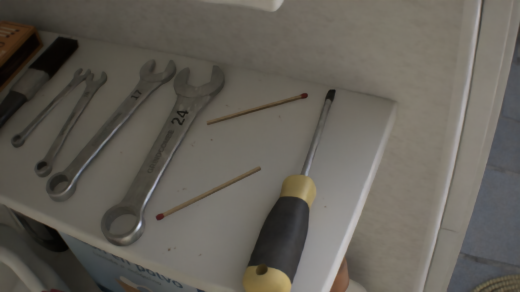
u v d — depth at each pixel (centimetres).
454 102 48.7
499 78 61.5
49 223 48.5
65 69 61.0
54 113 56.4
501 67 60.2
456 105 48.9
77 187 49.5
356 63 50.3
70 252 102.6
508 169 211.5
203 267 42.7
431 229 64.2
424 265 70.9
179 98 54.3
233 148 50.2
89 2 59.4
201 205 46.6
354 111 51.3
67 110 56.4
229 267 42.5
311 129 50.5
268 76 55.7
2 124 55.6
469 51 44.4
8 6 66.6
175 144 50.4
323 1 46.7
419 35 45.0
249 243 43.7
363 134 49.4
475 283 182.5
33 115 56.7
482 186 208.2
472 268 186.5
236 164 49.0
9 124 56.4
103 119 54.8
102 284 92.7
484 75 58.5
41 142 53.9
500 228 195.0
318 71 53.1
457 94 47.9
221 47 56.3
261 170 48.2
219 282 41.7
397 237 68.1
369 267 76.4
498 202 202.4
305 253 42.5
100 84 57.8
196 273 42.5
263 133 50.9
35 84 58.2
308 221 42.9
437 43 44.7
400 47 46.8
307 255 42.3
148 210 46.9
